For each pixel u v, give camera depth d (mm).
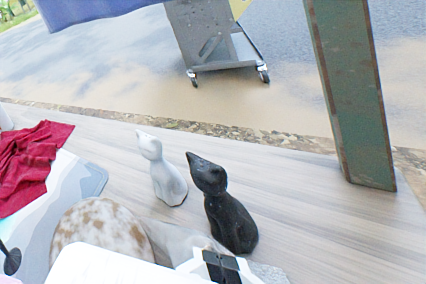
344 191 225
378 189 216
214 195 212
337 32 183
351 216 208
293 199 238
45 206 372
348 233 200
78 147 466
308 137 898
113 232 269
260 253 214
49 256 290
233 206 217
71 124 552
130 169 362
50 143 488
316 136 888
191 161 231
